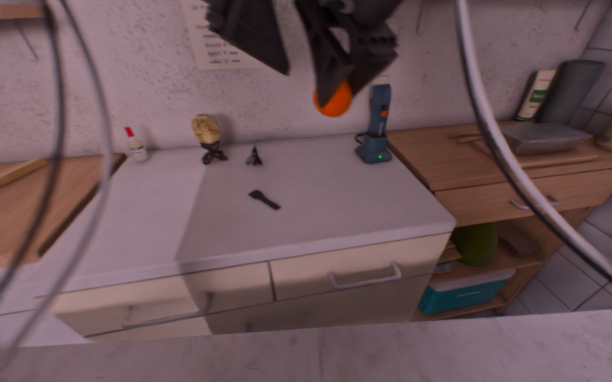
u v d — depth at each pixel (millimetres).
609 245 752
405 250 474
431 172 583
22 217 462
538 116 818
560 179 631
